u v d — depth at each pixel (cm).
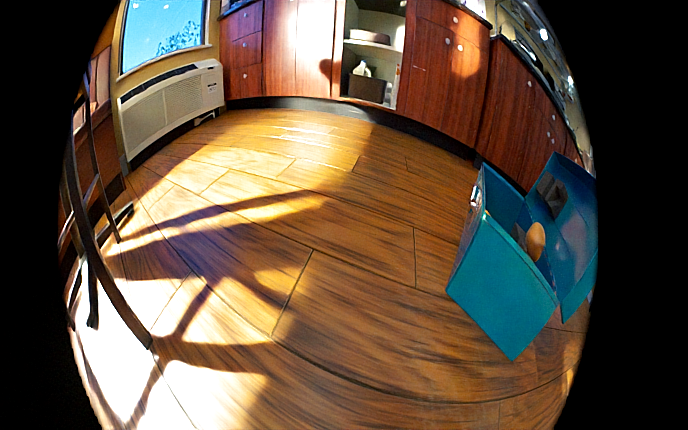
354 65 139.2
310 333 22.0
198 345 17.7
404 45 77.4
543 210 21.4
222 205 39.2
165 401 10.4
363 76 104.4
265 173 51.0
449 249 34.6
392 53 93.8
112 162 31.6
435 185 57.0
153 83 56.9
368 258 31.7
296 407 15.6
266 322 22.3
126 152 49.6
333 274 28.9
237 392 15.4
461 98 75.3
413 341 21.4
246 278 26.6
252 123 98.8
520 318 13.5
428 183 57.1
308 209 40.1
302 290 26.4
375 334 22.3
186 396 12.5
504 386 12.4
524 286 12.9
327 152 65.2
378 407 15.9
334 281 28.0
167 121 79.3
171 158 65.9
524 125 50.4
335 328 22.8
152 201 39.2
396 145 83.7
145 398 8.5
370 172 56.4
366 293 26.8
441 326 22.5
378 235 36.0
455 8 46.9
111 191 35.6
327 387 17.5
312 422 14.6
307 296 25.8
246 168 53.3
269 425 13.7
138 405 6.8
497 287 17.5
